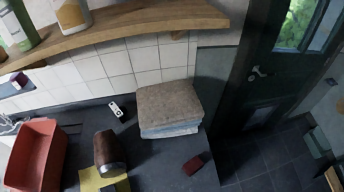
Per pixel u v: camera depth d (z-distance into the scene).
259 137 1.568
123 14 0.308
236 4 0.464
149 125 0.526
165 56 0.619
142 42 0.545
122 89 0.730
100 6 0.402
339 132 1.092
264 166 1.339
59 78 0.585
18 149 0.473
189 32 0.543
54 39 0.262
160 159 0.594
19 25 0.197
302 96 1.179
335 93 1.142
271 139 1.535
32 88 0.562
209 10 0.305
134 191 0.506
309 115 1.609
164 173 0.555
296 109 1.421
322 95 1.304
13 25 0.189
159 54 0.606
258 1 0.439
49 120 0.550
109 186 0.460
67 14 0.224
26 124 0.548
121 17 0.293
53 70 0.544
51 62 0.507
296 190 1.098
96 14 0.343
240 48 0.623
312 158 1.290
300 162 1.293
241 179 1.283
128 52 0.569
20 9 0.180
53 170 0.467
